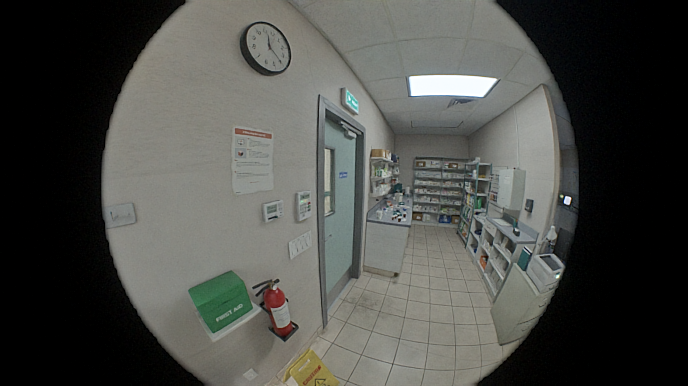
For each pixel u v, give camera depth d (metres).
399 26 0.746
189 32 0.212
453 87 1.455
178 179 0.332
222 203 0.483
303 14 0.670
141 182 0.217
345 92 1.238
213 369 0.242
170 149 0.298
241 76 0.475
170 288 0.258
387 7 0.589
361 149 1.855
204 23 0.242
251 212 0.603
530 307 0.374
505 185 1.478
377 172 2.085
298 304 0.886
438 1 0.417
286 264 0.799
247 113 0.541
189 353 0.192
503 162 1.782
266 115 0.629
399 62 1.207
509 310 0.643
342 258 1.742
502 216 1.711
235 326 0.344
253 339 0.523
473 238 2.421
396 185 4.405
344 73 1.287
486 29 0.446
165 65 0.199
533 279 0.525
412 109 2.415
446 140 3.846
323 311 1.181
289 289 0.814
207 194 0.429
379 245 2.105
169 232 0.298
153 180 0.255
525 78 0.650
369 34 0.881
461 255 2.340
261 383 0.441
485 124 2.363
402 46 0.968
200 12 0.194
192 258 0.361
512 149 1.483
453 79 1.289
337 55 1.140
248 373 0.401
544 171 0.792
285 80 0.692
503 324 0.612
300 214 0.864
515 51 0.444
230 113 0.473
